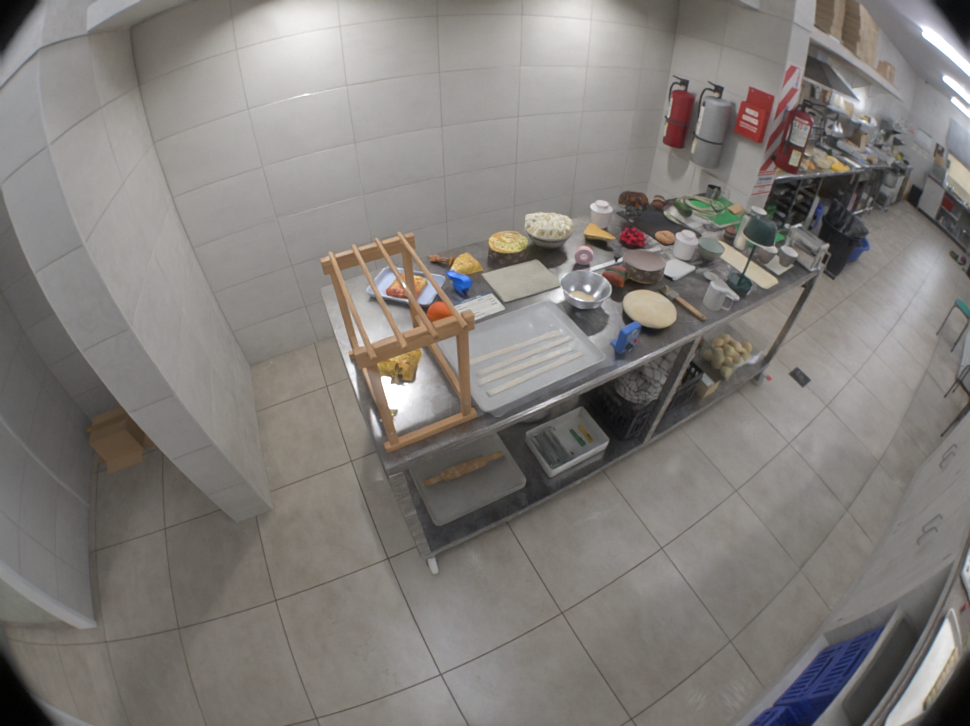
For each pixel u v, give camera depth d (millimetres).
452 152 2082
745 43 1700
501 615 1442
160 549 1503
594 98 2213
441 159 2081
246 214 1768
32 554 910
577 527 1698
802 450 1908
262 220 1830
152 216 1228
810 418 2055
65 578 1089
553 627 1404
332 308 1349
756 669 1180
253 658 1241
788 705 895
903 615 738
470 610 1455
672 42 2120
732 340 2128
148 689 1006
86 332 823
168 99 1233
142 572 1403
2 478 883
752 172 2081
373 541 1645
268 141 1601
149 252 1148
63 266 688
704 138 2096
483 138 2104
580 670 1280
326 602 1447
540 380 1132
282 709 1111
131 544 1488
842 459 1842
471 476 1648
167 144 1356
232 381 1827
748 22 1601
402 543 1645
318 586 1491
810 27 1403
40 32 250
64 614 957
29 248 592
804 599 1354
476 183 2278
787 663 1164
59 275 691
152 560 1456
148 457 1844
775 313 2722
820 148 3557
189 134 1386
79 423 1758
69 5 330
